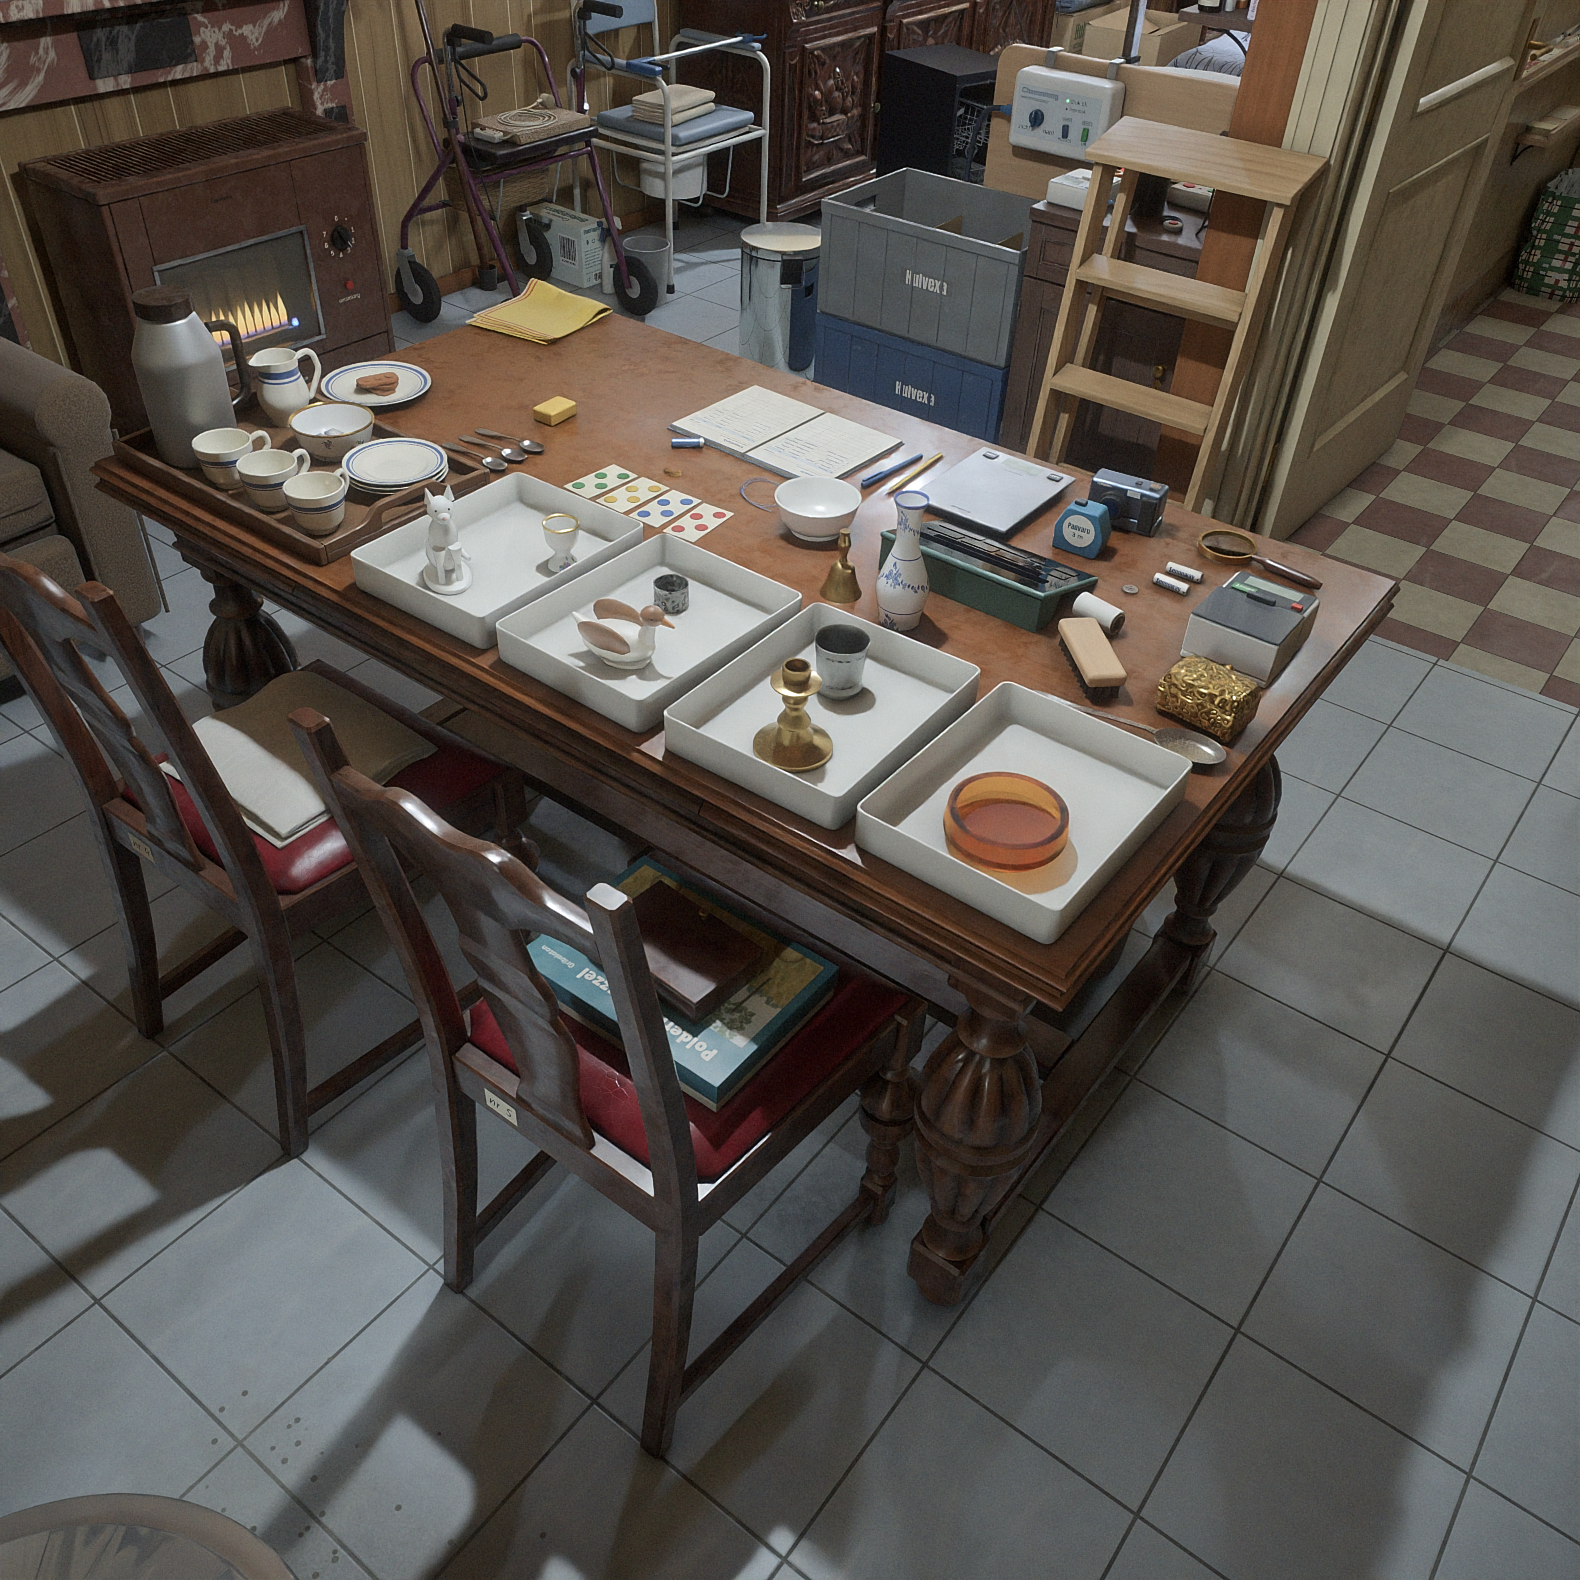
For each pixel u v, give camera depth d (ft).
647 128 14.936
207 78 11.422
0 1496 5.425
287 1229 6.353
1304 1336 6.137
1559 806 9.087
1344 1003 7.673
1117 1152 6.849
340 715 6.519
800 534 6.292
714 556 5.836
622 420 7.181
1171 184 11.375
